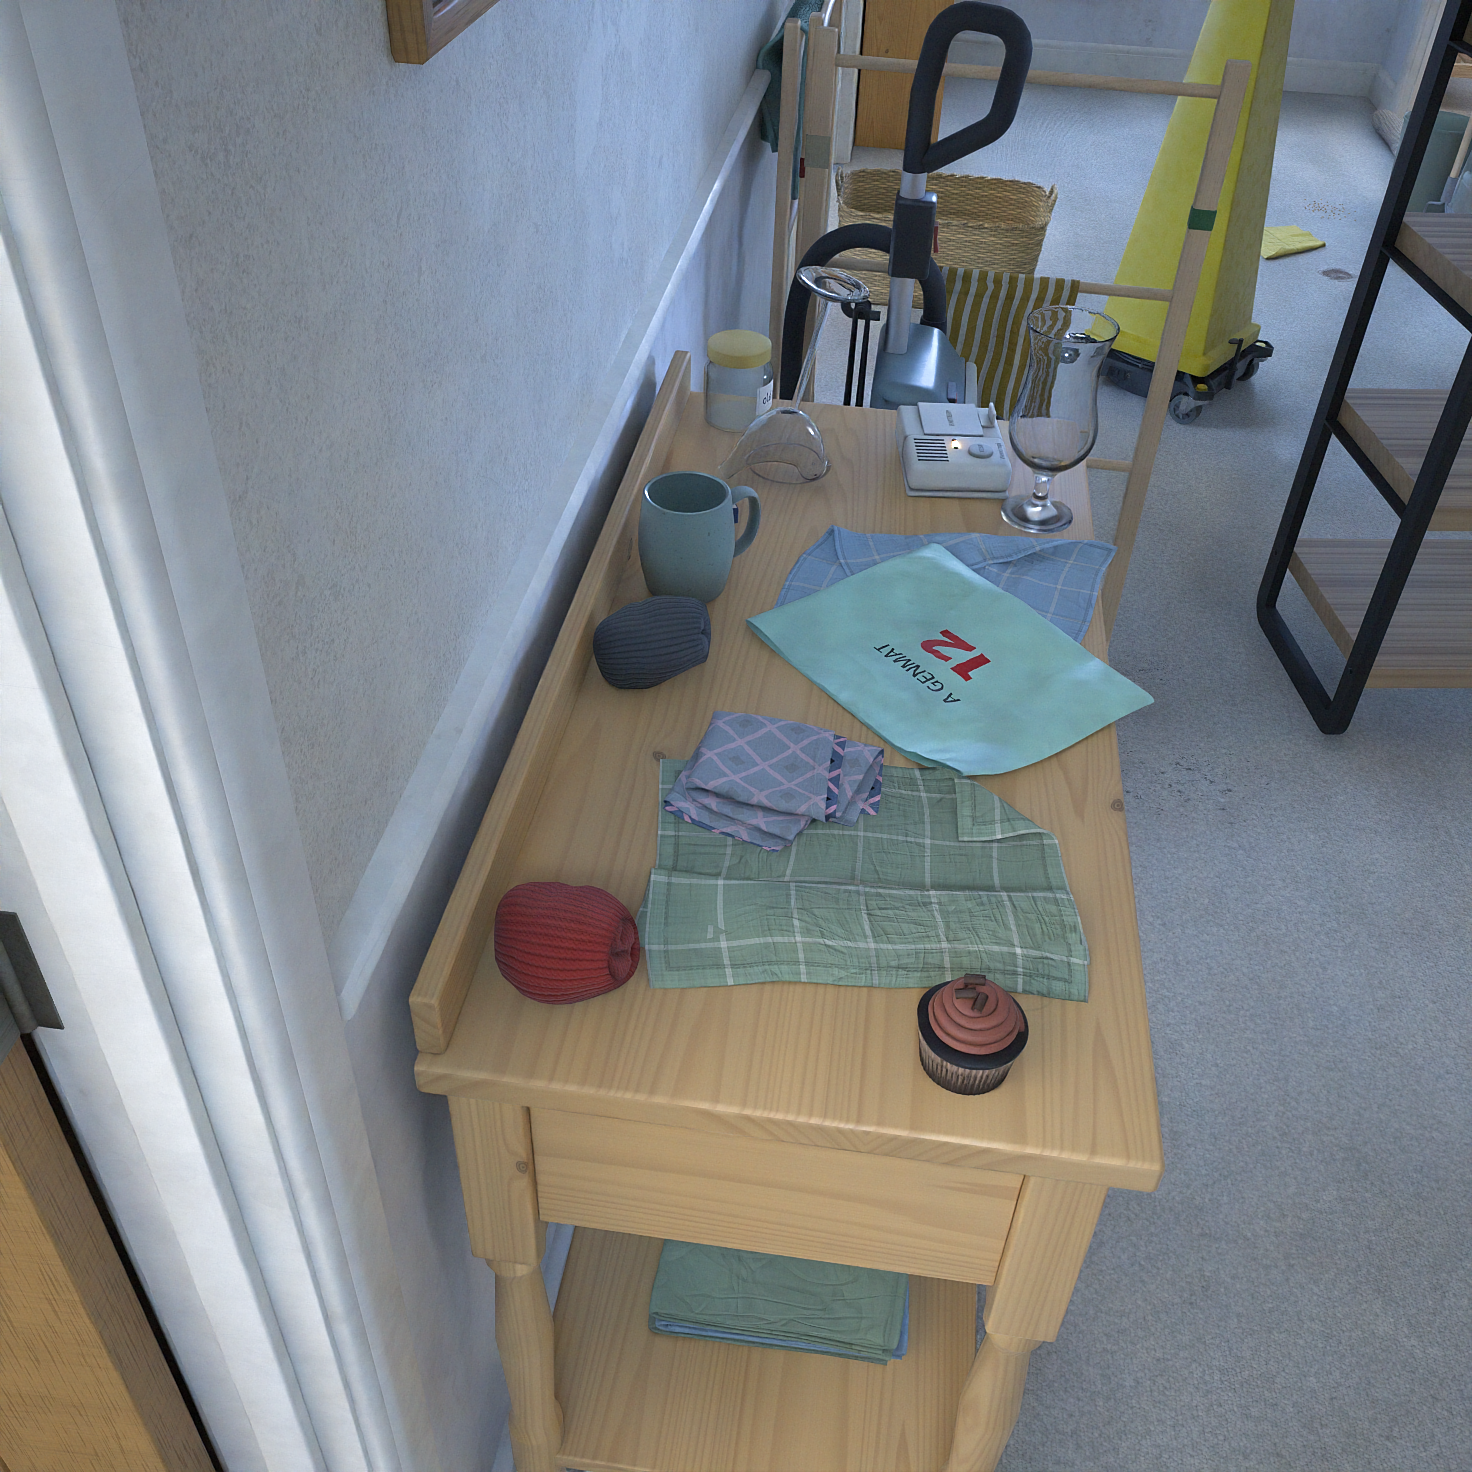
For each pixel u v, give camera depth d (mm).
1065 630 1203
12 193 401
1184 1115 1787
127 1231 755
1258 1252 1642
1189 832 2197
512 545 1006
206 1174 685
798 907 916
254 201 556
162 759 532
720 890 929
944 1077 825
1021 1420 1481
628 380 1265
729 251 2012
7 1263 708
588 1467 1208
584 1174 934
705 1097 822
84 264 423
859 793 1028
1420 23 5036
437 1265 1025
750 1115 817
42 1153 672
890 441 1462
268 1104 670
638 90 1261
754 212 2266
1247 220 3138
